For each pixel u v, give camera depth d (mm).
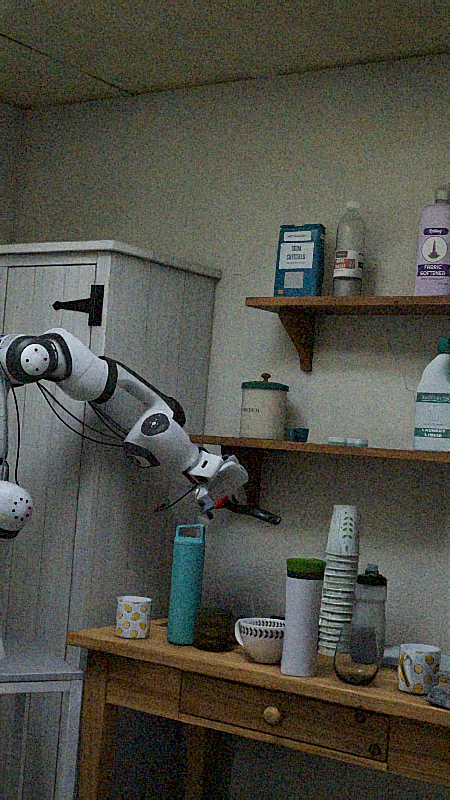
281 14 2643
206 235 3181
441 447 2616
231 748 3020
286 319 2853
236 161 3142
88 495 2775
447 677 2420
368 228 2899
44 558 2841
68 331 2849
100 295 2795
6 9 2744
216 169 3178
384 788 2769
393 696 2205
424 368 2787
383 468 2829
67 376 2584
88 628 2778
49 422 2863
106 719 2622
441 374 2637
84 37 2899
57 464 2838
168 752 3065
